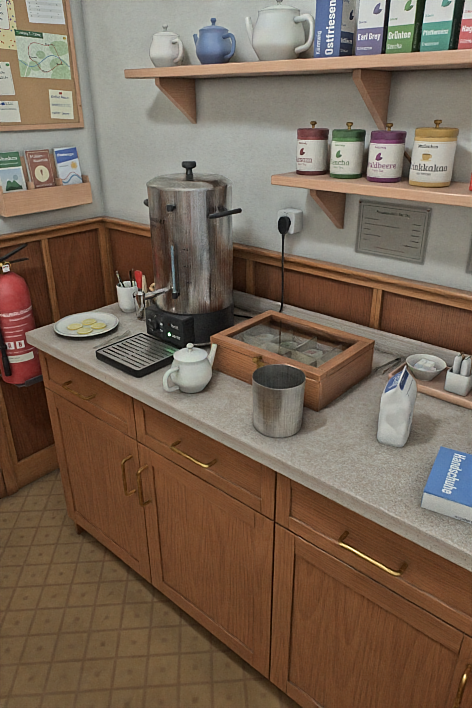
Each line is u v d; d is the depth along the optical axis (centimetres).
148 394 139.2
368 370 146.6
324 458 113.6
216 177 149.9
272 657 146.0
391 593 108.4
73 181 218.2
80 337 172.1
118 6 191.5
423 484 105.8
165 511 159.7
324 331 151.0
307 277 175.1
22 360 206.3
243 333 157.2
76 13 203.4
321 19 131.4
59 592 191.0
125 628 177.9
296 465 111.5
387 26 123.9
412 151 140.1
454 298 143.4
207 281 154.5
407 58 115.2
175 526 158.7
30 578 196.7
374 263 158.1
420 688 112.8
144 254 227.3
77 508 203.8
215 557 149.6
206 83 177.0
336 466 111.1
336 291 169.4
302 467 110.9
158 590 191.6
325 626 127.1
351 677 127.0
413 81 134.3
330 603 123.1
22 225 210.7
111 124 214.9
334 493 106.3
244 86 167.6
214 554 149.5
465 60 108.1
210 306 158.2
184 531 156.2
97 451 176.6
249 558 138.8
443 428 123.6
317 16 131.8
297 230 168.9
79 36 206.7
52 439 250.0
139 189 216.6
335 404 133.6
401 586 106.0
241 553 140.4
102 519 191.8
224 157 182.2
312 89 152.9
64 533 217.0
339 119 150.5
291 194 169.3
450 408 131.6
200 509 146.6
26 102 197.6
